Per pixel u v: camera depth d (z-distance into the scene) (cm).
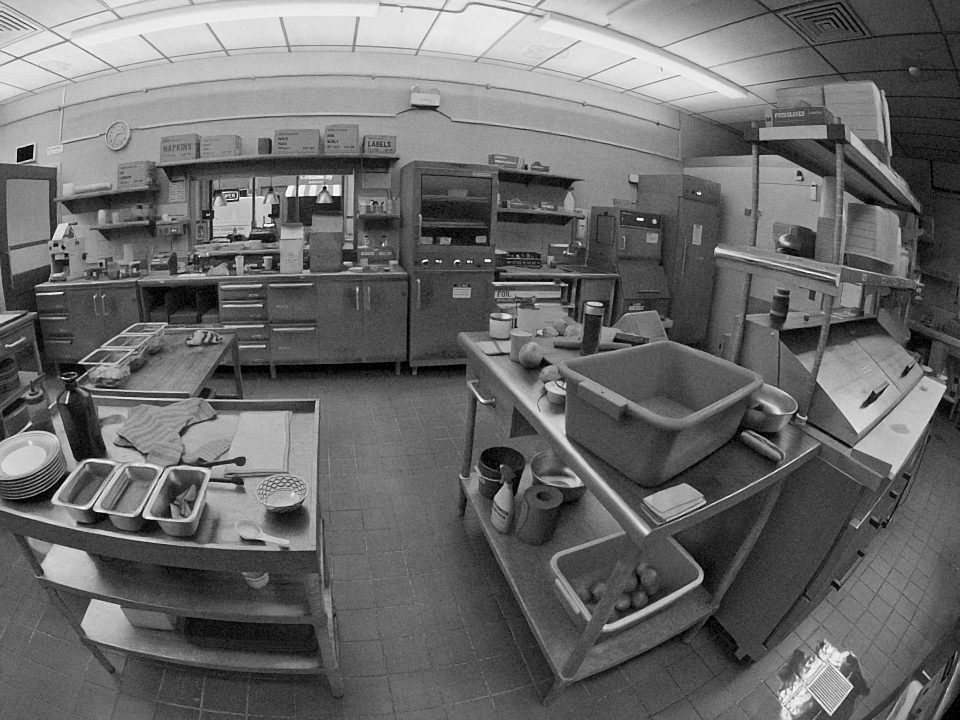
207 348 161.0
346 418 285.5
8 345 156.2
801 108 74.2
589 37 259.7
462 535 174.9
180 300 347.7
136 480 71.1
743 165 341.9
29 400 76.6
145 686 76.8
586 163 416.2
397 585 144.5
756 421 79.9
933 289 208.6
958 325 164.5
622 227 379.2
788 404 83.5
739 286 367.6
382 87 362.1
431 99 365.1
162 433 93.3
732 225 371.5
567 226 429.0
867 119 63.2
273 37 297.0
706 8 174.7
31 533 50.7
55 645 75.2
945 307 188.3
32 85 256.0
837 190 67.2
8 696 42.0
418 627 123.5
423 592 141.1
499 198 388.6
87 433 76.7
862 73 143.5
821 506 66.2
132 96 314.3
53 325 286.5
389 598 137.5
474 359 152.0
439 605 134.2
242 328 320.1
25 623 76.5
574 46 297.9
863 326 112.8
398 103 368.7
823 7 106.9
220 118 339.2
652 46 257.3
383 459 237.8
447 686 97.6
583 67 345.6
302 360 339.0
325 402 308.1
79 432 75.0
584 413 84.4
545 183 413.3
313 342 337.3
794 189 276.1
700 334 406.5
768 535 83.2
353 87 357.4
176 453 84.5
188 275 318.0
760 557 83.7
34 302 288.5
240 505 73.9
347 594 138.2
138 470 71.3
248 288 313.8
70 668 69.4
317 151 342.3
